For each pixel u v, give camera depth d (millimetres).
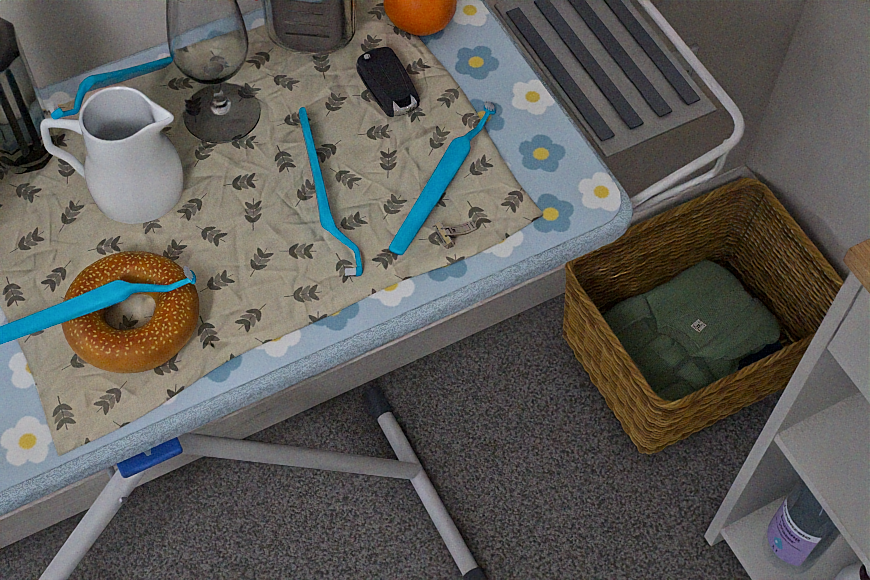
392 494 1859
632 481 1876
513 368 1970
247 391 966
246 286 1009
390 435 1882
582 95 1143
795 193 1931
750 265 2019
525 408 1935
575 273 1884
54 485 931
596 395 1949
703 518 1848
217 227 1038
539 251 1033
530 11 1198
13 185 1056
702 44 1680
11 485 920
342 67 1129
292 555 1809
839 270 1906
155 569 1795
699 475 1883
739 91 1830
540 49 1171
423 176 1068
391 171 1070
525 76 1128
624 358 1759
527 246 1035
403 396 1942
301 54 1135
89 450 935
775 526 1681
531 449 1900
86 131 967
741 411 1939
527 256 1030
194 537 1820
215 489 1859
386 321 998
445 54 1140
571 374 1967
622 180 1871
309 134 1064
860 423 1516
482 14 1166
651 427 1801
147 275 977
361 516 1841
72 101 1102
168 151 1016
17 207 1044
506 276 1024
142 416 950
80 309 945
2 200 1047
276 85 1116
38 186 1056
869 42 1635
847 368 1307
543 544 1824
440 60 1136
